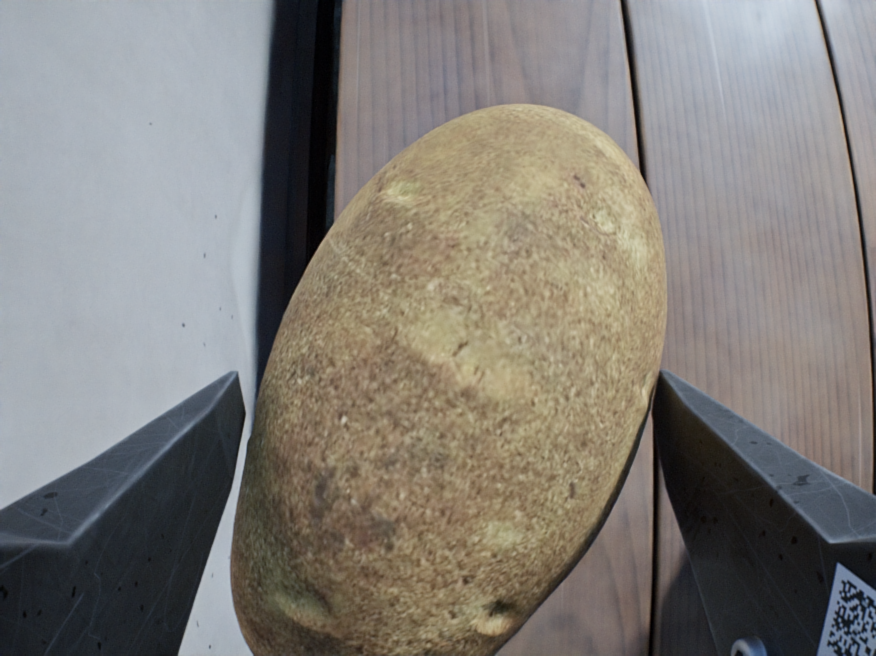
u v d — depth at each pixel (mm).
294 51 567
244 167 432
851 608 64
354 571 104
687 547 109
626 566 358
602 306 111
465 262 109
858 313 372
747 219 380
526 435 105
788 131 387
